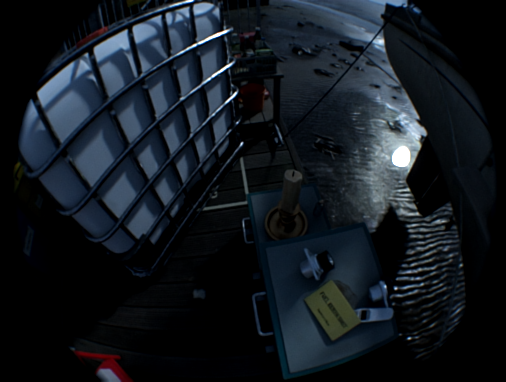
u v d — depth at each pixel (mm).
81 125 484
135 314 1017
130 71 599
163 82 771
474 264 589
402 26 809
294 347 467
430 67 720
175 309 1058
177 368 839
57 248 1108
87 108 504
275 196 1115
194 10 733
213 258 1244
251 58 1352
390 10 896
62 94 398
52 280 950
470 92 467
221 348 931
